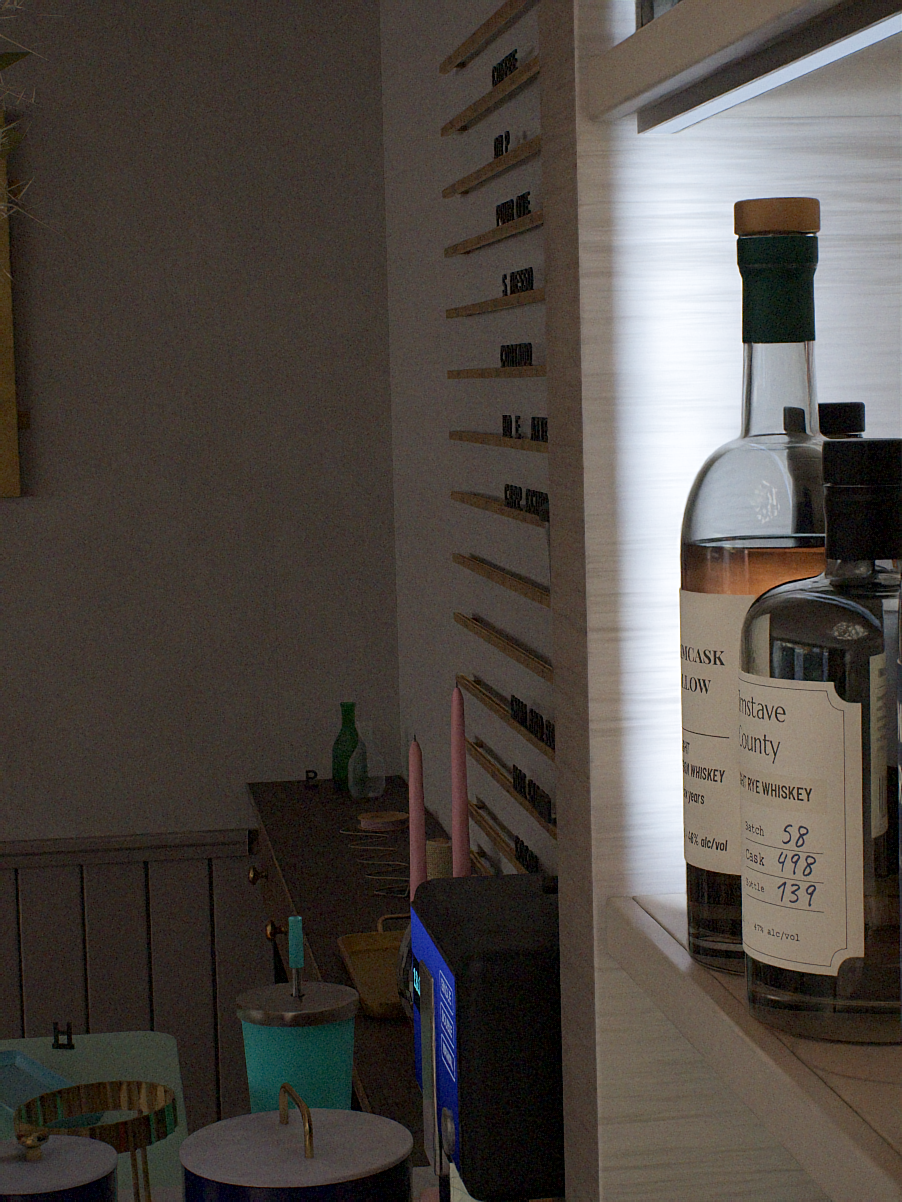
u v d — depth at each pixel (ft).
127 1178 7.640
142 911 14.146
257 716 14.145
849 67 2.974
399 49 13.094
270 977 14.292
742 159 3.539
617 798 3.594
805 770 2.750
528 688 9.852
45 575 13.896
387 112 13.727
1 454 13.711
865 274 3.580
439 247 11.883
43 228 13.728
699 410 3.562
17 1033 14.100
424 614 12.990
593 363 3.532
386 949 9.871
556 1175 3.996
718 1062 2.952
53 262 13.752
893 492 2.800
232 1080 14.311
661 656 3.585
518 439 9.332
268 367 13.980
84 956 14.123
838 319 3.580
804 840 2.758
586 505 3.551
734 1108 3.662
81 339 13.812
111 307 13.821
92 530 13.913
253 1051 6.419
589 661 3.572
